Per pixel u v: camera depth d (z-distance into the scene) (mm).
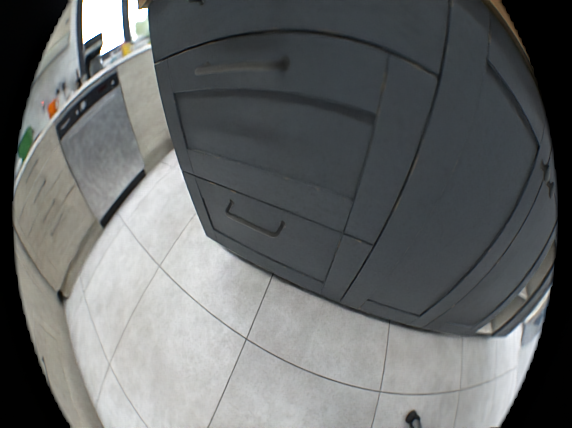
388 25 121
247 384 488
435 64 114
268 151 317
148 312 590
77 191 521
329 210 329
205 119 330
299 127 264
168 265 752
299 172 316
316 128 253
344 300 515
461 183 173
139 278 682
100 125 608
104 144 686
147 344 502
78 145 458
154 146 1180
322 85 204
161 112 1149
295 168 315
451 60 96
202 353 537
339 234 354
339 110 221
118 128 773
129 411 273
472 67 78
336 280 463
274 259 552
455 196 190
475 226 185
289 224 405
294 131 272
